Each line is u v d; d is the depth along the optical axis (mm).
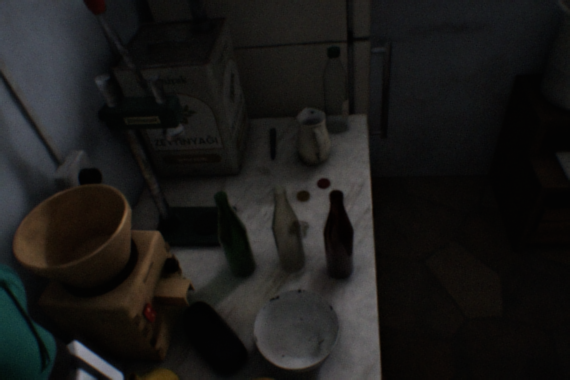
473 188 2229
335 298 880
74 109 926
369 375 763
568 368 1557
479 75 1893
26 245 680
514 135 1894
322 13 1146
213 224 1042
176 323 865
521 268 1867
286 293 836
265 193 1121
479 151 2186
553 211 1798
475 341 1666
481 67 1866
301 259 959
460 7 1698
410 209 2179
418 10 1722
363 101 1325
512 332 1674
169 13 1188
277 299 835
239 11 1164
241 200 1113
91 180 881
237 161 1163
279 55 1244
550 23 1708
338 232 1001
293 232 1010
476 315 1740
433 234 2051
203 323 821
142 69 971
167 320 824
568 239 1854
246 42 1226
